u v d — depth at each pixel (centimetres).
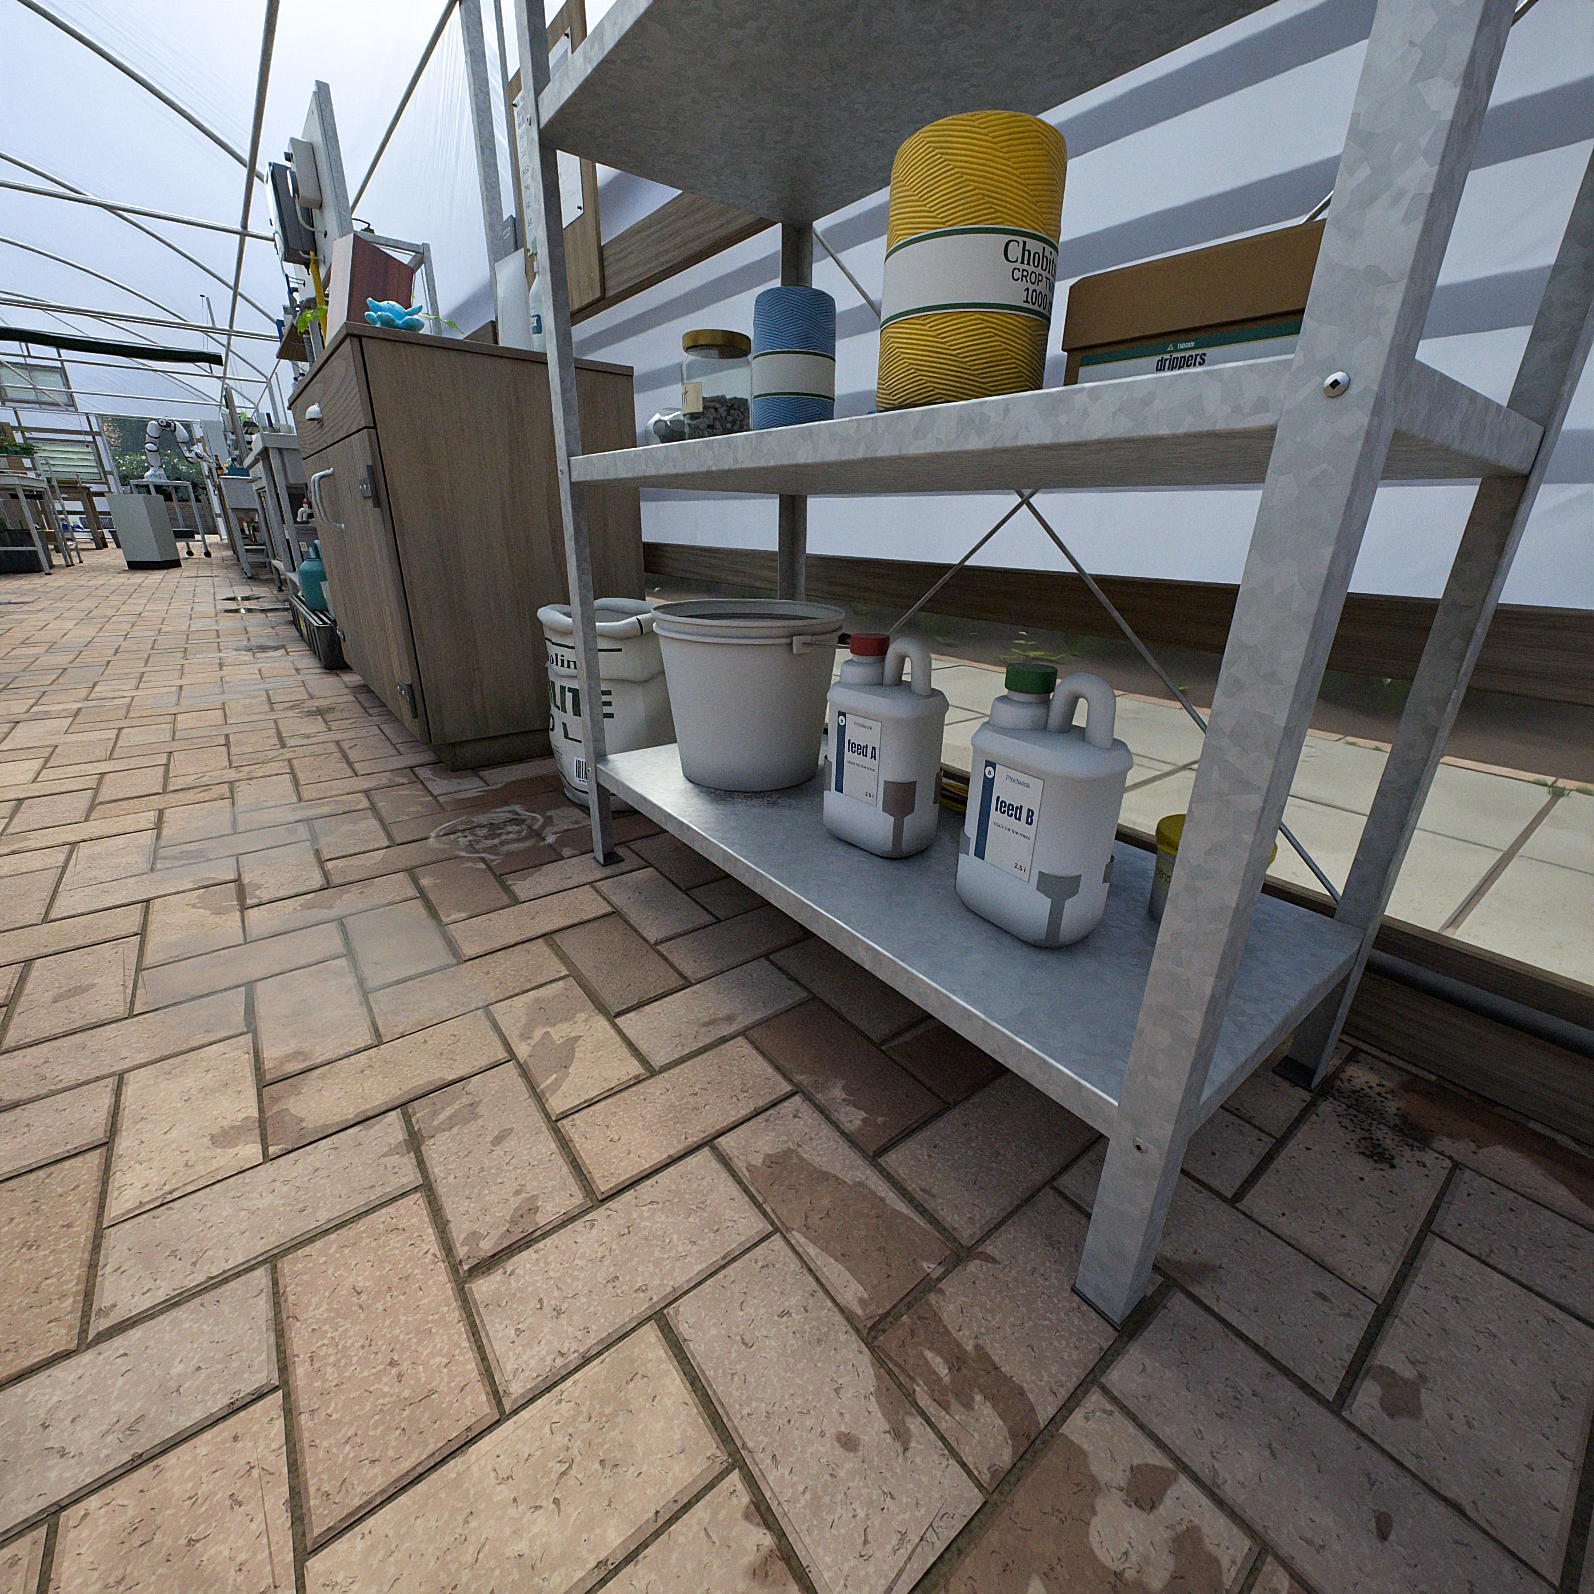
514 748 167.3
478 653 155.2
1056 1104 71.6
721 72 71.7
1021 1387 47.9
